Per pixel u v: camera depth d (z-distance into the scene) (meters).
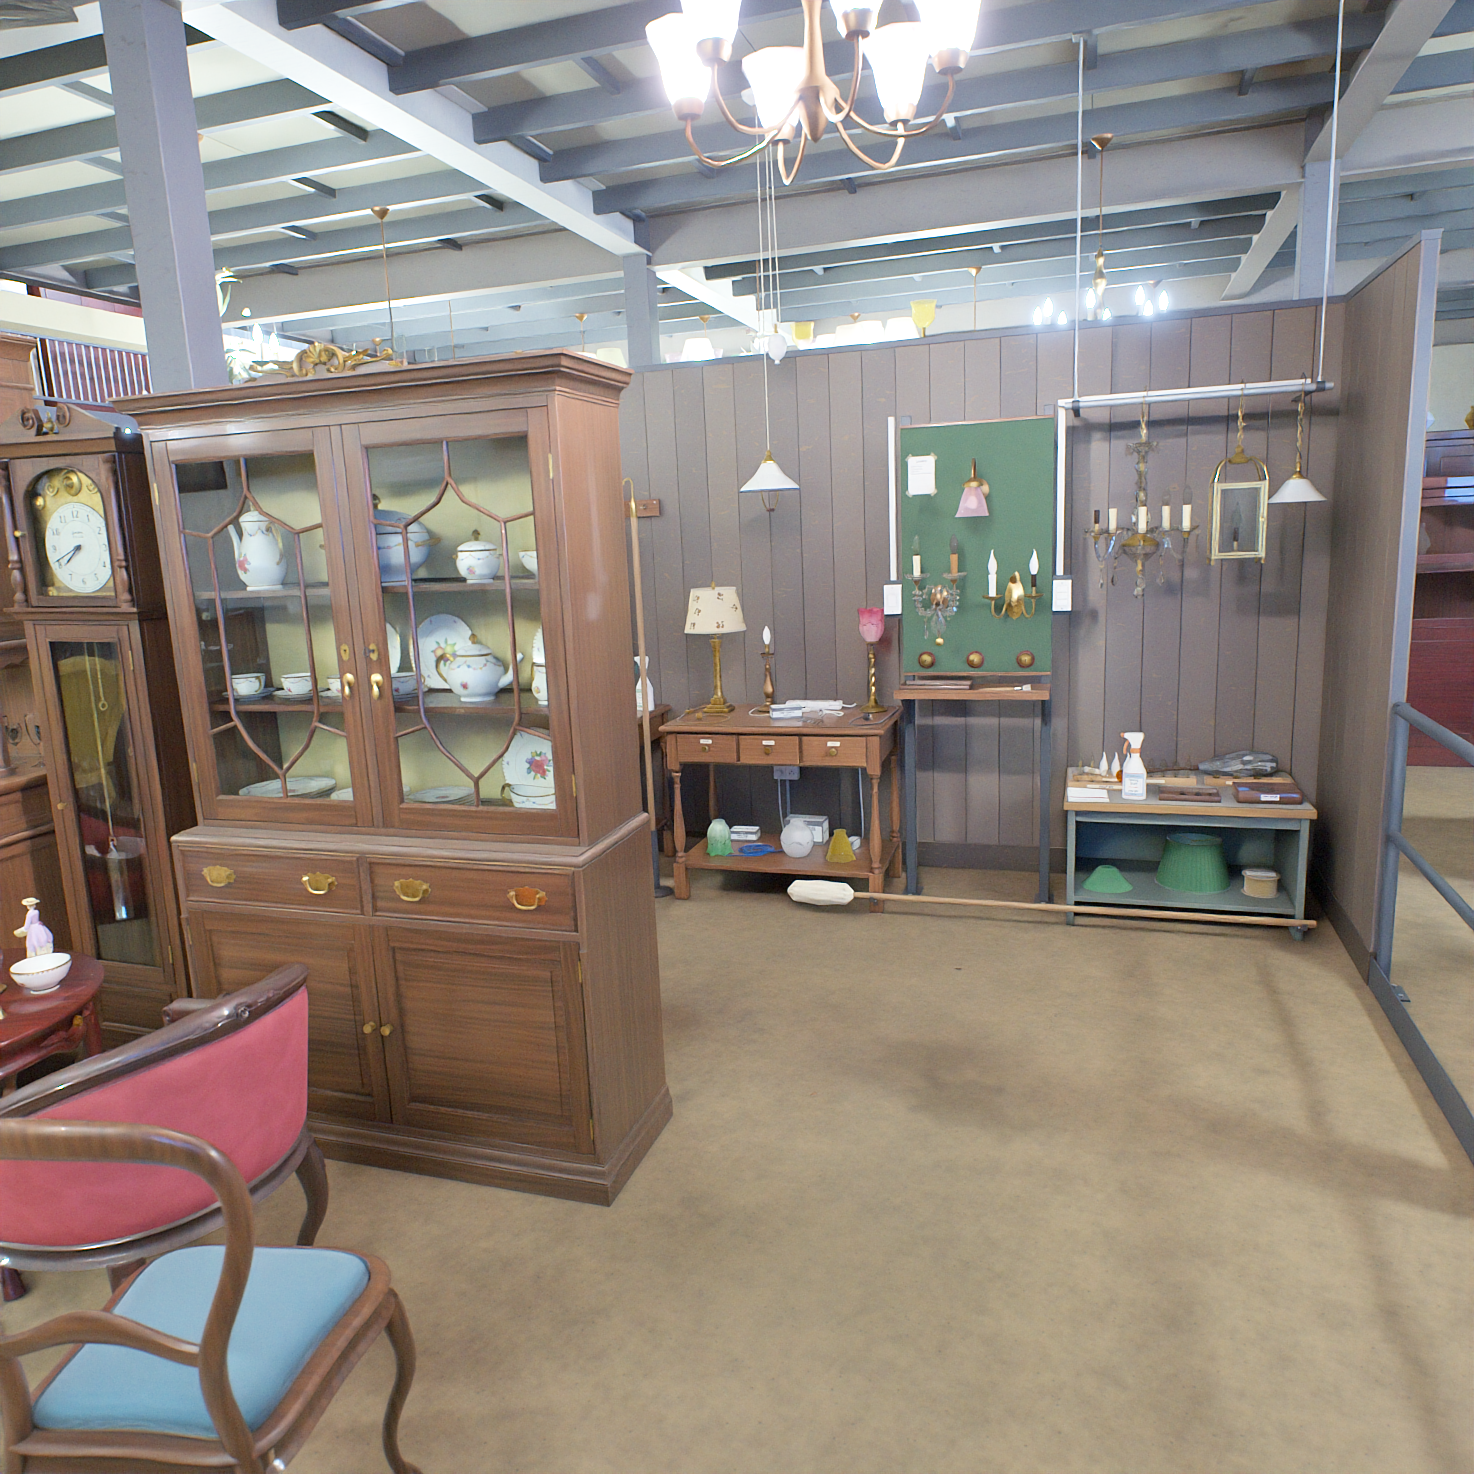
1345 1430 1.938
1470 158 4.966
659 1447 1.971
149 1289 1.747
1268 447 4.396
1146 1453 1.910
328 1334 1.683
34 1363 2.250
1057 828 4.963
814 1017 3.659
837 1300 2.322
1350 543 4.063
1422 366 3.304
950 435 4.368
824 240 5.996
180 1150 1.336
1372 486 3.759
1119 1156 2.791
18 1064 2.438
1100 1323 2.221
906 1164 2.800
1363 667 3.836
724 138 4.884
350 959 2.820
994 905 4.357
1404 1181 2.634
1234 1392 2.032
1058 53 4.317
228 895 2.900
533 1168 2.742
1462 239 7.500
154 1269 1.799
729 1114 3.079
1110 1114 2.987
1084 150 5.456
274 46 3.463
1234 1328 2.190
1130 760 4.215
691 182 5.556
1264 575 4.492
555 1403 2.082
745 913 4.676
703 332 9.920
